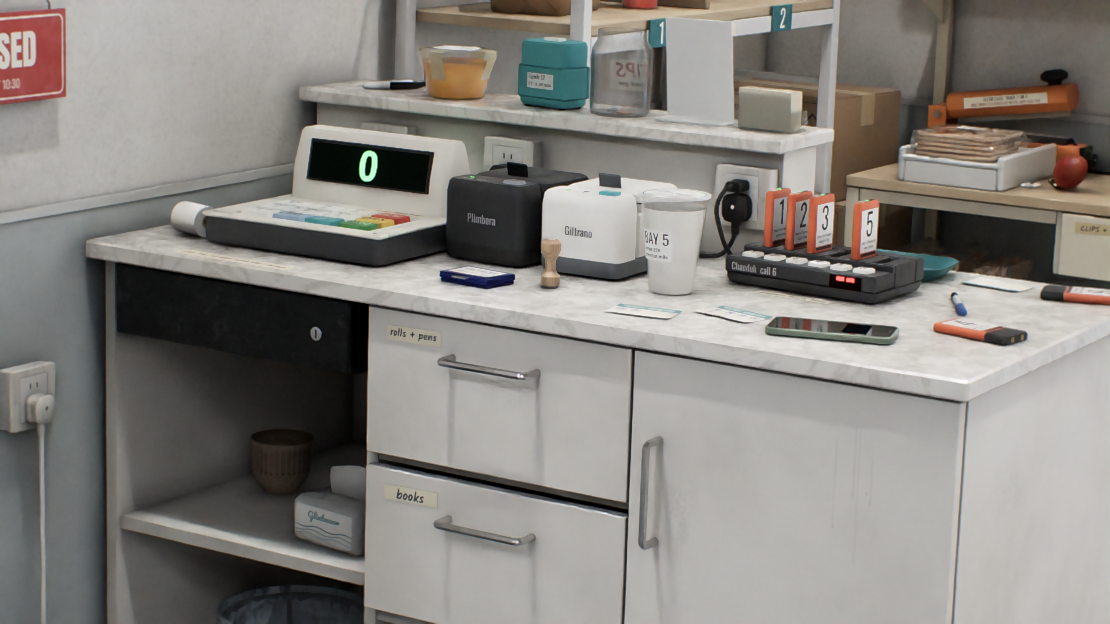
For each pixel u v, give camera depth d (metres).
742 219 3.405
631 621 3.068
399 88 3.806
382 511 3.252
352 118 3.801
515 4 3.983
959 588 2.853
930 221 4.961
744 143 3.404
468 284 3.206
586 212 3.261
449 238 3.382
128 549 3.569
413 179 3.468
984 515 2.889
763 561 2.953
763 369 2.918
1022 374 2.901
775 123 3.454
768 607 2.959
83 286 3.470
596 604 3.092
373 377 3.225
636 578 3.054
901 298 3.218
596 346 3.033
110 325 3.485
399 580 3.254
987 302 3.209
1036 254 4.888
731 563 2.977
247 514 3.570
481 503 3.163
